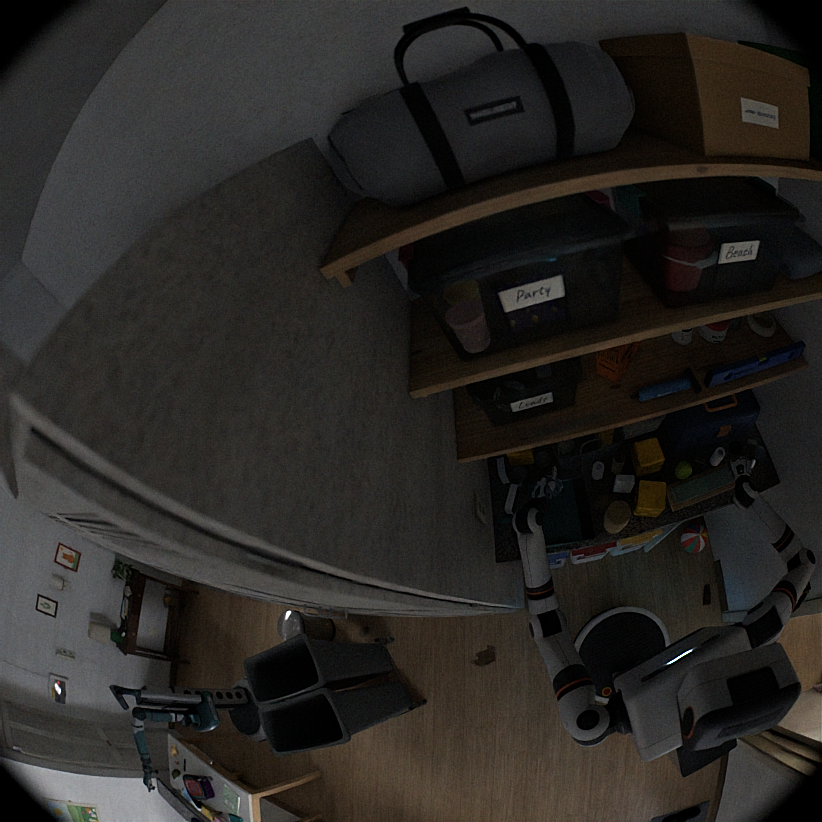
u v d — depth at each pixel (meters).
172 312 0.209
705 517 1.364
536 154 0.335
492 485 1.274
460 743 1.253
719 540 1.176
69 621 1.424
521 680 1.385
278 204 0.367
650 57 0.184
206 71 0.314
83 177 0.407
